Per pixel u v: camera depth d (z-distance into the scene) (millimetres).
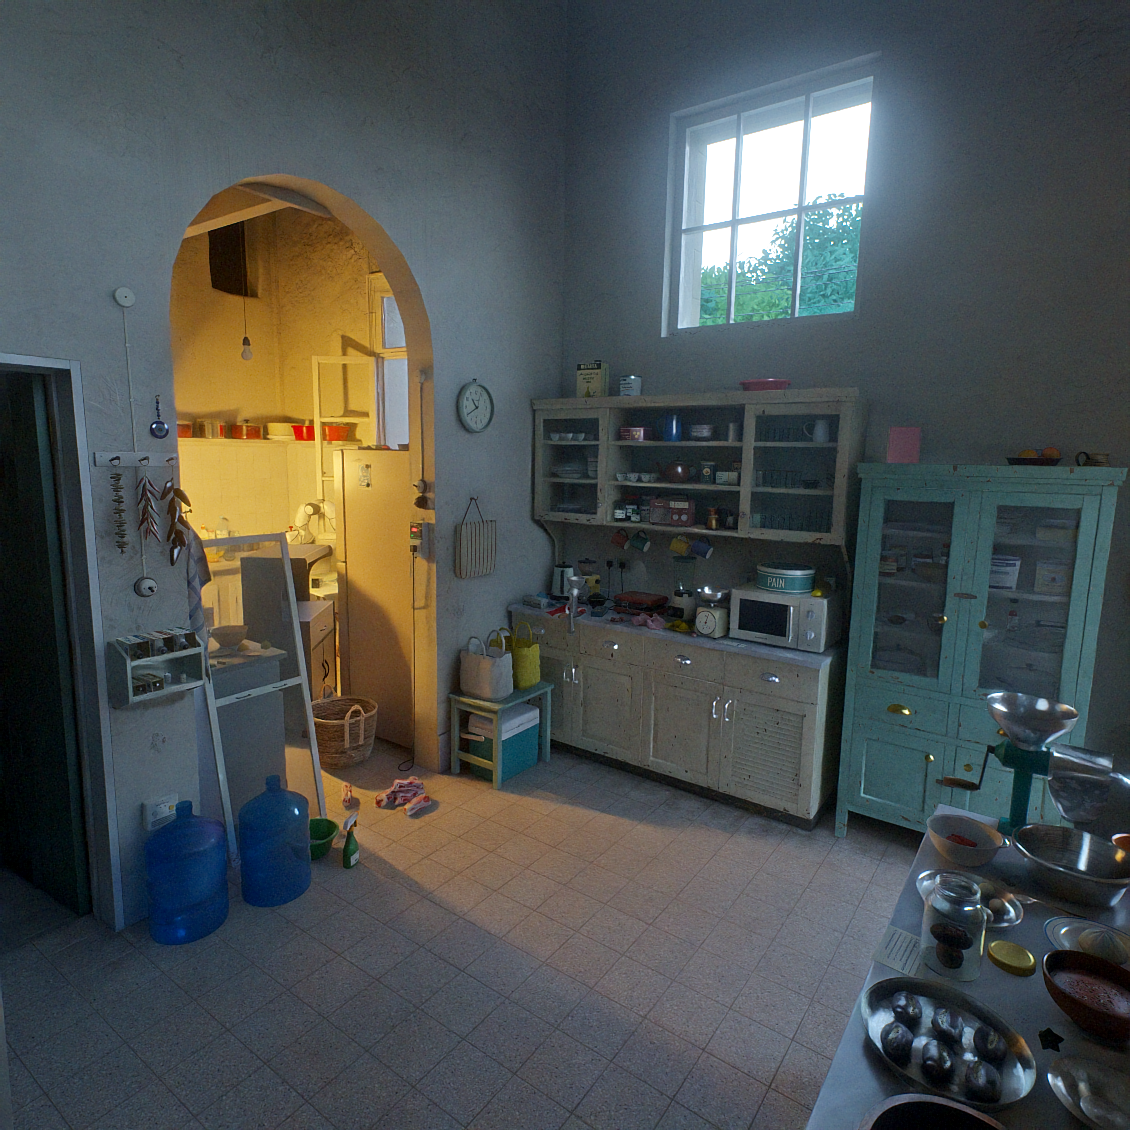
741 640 3643
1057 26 2980
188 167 2639
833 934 2752
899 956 1399
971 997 1263
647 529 4364
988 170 3164
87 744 2675
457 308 3802
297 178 3015
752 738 3541
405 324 3755
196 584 2846
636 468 4323
